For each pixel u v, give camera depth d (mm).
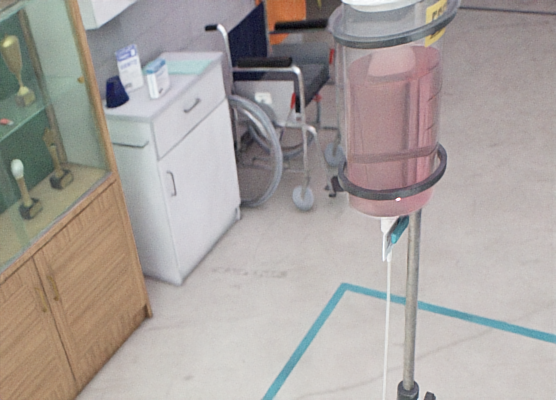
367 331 2907
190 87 3197
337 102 3744
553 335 2589
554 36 4374
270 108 3526
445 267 3058
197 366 3067
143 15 3437
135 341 3339
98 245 2991
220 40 4003
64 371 3014
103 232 2997
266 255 3542
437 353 2698
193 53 3460
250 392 2848
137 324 3408
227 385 2920
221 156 3554
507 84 4101
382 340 2841
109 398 3086
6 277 2619
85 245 2925
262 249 3594
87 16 2991
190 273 3630
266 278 3396
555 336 2583
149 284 3670
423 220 3361
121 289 3192
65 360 3002
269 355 2979
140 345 3303
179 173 3299
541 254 2934
